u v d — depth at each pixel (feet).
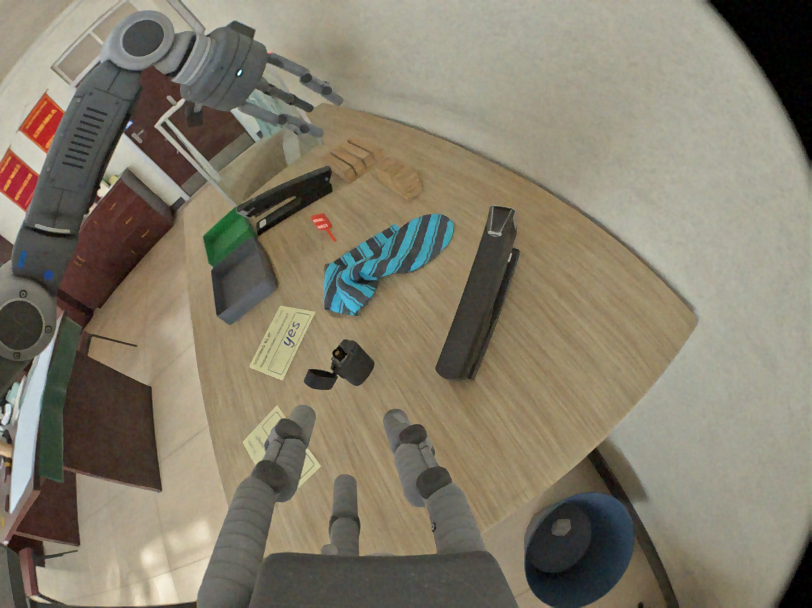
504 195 1.196
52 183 0.624
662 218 0.609
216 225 2.116
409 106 1.646
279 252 1.729
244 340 1.542
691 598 0.716
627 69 0.349
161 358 6.452
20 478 2.942
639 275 0.777
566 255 0.957
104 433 4.370
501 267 0.881
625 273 0.810
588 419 0.731
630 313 0.761
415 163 1.558
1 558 0.576
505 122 1.061
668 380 0.938
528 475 0.760
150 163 8.956
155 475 4.866
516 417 0.848
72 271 8.896
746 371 0.410
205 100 0.853
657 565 1.336
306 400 1.223
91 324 10.677
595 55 0.409
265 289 1.550
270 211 2.003
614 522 1.578
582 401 0.761
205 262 2.124
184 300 7.006
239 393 1.406
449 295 1.129
